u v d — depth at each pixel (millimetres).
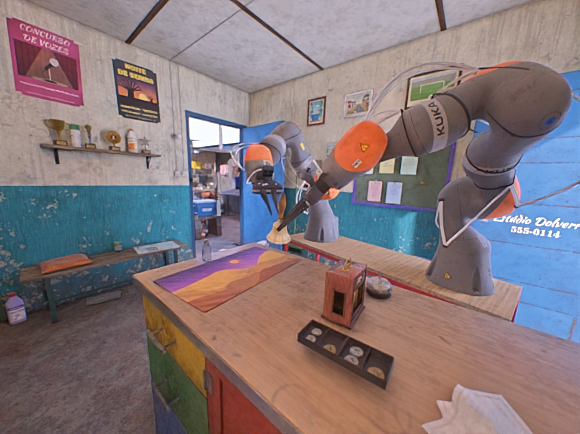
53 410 1180
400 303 706
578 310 1478
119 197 2356
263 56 2387
